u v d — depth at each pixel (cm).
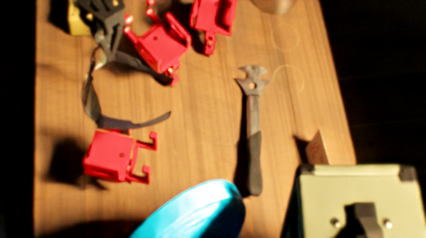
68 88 129.5
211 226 100.4
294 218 98.3
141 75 131.9
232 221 104.2
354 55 235.6
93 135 125.0
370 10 245.6
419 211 88.9
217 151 125.1
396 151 218.5
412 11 246.7
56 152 122.9
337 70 232.1
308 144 125.5
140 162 123.0
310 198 88.7
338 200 88.8
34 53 227.5
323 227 86.9
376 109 225.6
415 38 240.8
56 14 137.6
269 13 141.1
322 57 136.8
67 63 132.2
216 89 131.5
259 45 137.2
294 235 97.4
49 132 124.8
